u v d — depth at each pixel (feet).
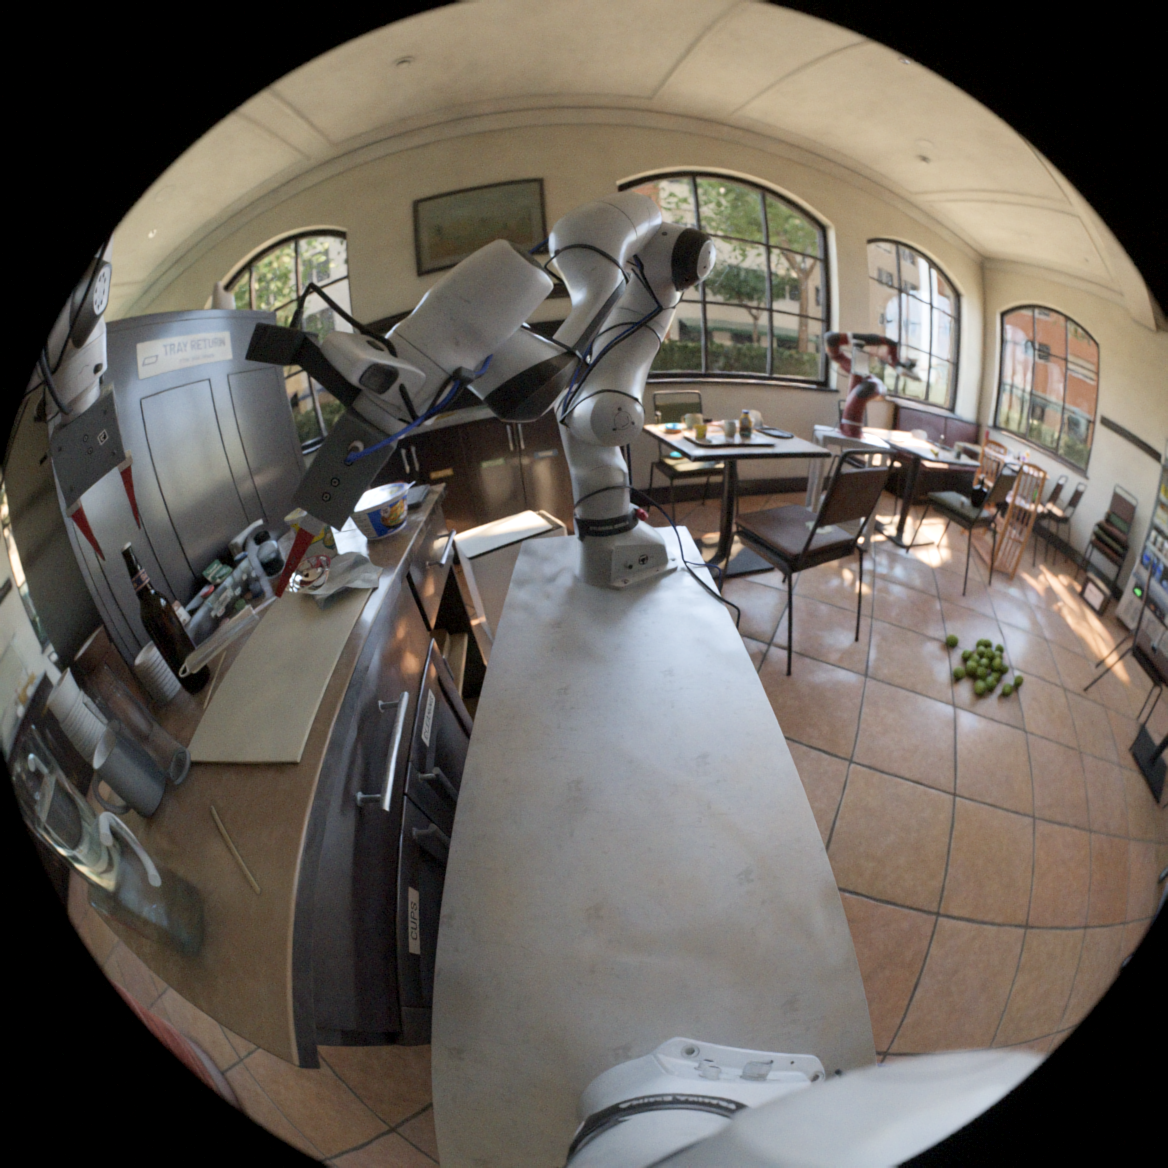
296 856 0.627
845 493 3.584
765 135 3.599
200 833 0.575
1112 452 3.671
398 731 1.339
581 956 0.898
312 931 0.526
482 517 7.134
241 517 2.102
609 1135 0.192
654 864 1.161
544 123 3.383
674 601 2.405
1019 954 1.003
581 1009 0.741
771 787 1.355
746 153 4.228
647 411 8.217
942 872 2.245
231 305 1.574
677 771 1.469
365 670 1.303
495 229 5.060
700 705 1.736
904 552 7.177
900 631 5.157
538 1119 0.368
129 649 0.905
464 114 2.580
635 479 9.148
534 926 0.985
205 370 1.355
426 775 1.650
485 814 1.343
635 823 1.300
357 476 0.850
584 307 1.191
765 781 1.381
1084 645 3.893
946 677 4.249
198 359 1.230
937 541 7.599
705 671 1.908
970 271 5.753
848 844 2.829
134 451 0.852
